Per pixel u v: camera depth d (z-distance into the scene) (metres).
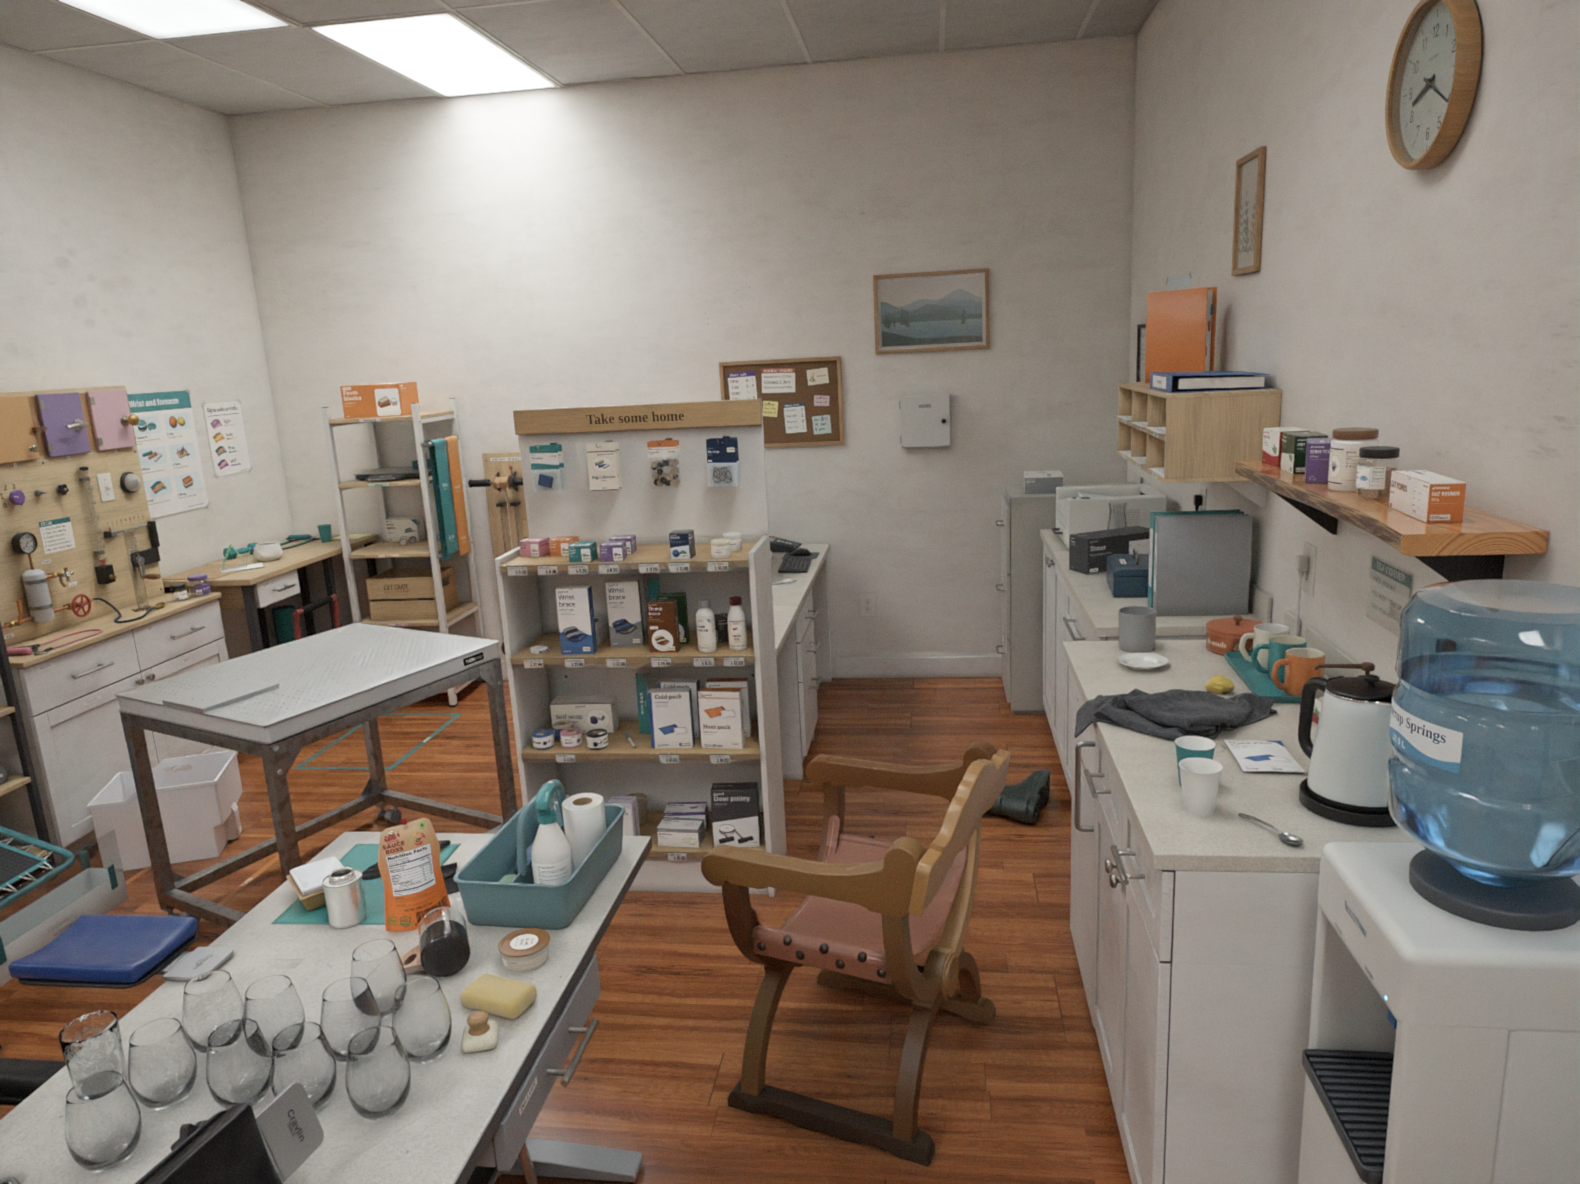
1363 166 2.278
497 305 5.383
